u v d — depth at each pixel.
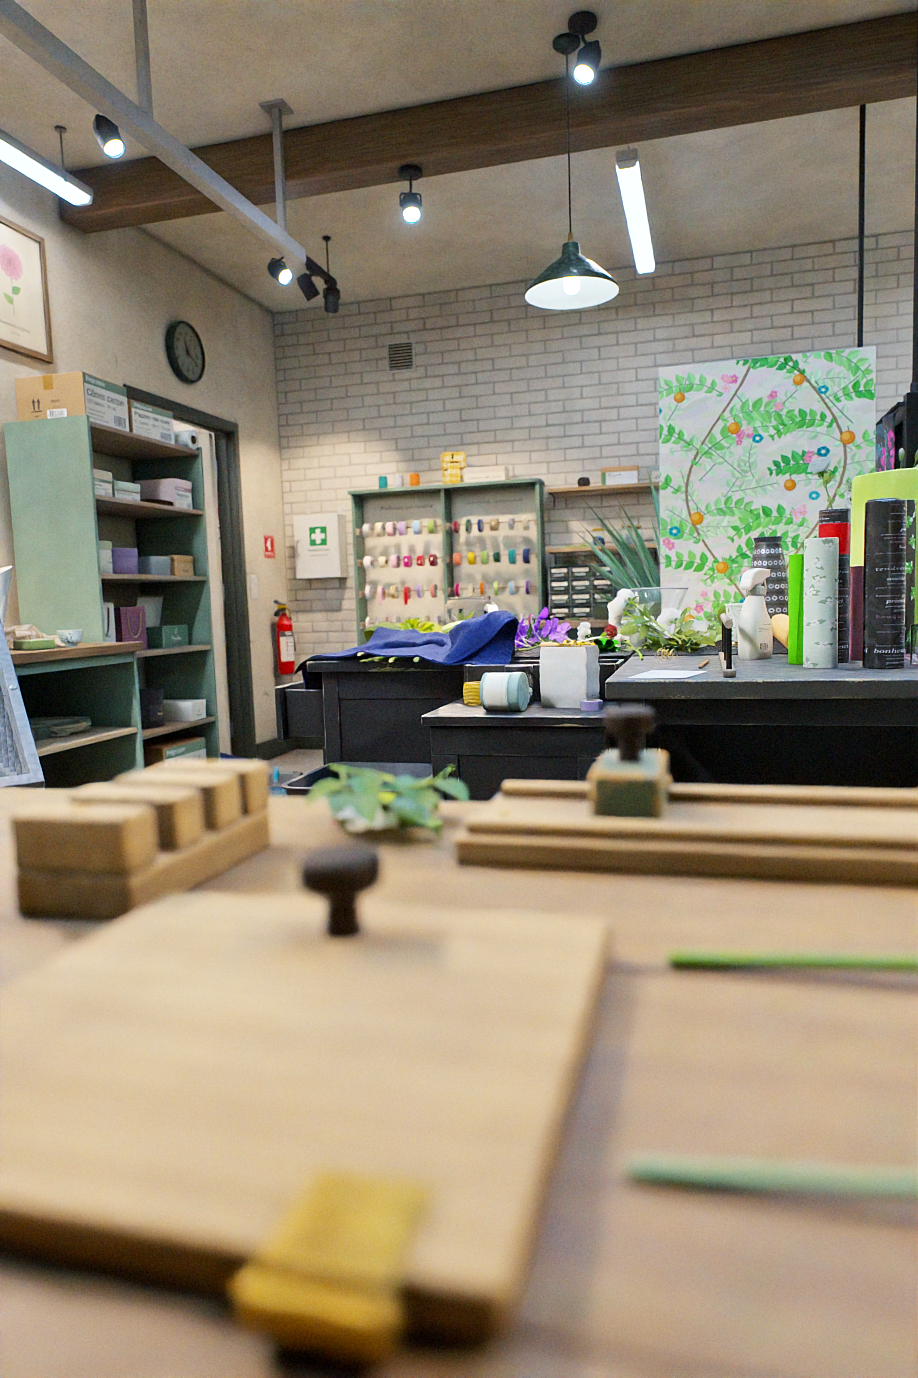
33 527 3.622
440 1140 0.193
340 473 5.964
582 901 0.378
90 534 3.553
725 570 2.816
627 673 1.654
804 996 0.284
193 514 4.283
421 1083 0.216
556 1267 0.173
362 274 5.314
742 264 5.172
